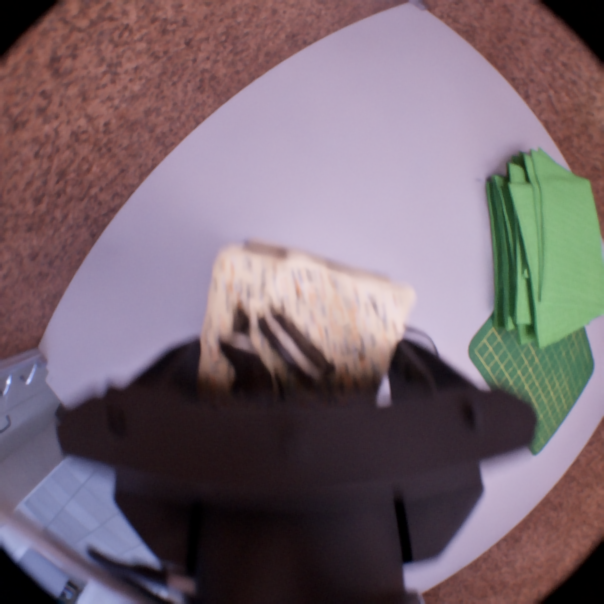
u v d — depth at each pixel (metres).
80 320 0.383
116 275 0.379
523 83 0.335
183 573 0.052
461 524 0.053
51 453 1.074
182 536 0.054
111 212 0.354
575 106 0.260
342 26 0.342
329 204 0.384
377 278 0.103
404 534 0.057
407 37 0.353
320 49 0.353
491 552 0.487
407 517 0.058
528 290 0.337
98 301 0.382
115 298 0.383
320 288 0.101
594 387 0.461
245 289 0.097
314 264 0.099
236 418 0.052
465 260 0.402
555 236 0.308
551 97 0.300
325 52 0.354
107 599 1.218
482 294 0.409
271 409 0.054
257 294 0.097
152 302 0.387
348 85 0.364
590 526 0.261
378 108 0.370
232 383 0.106
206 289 0.389
